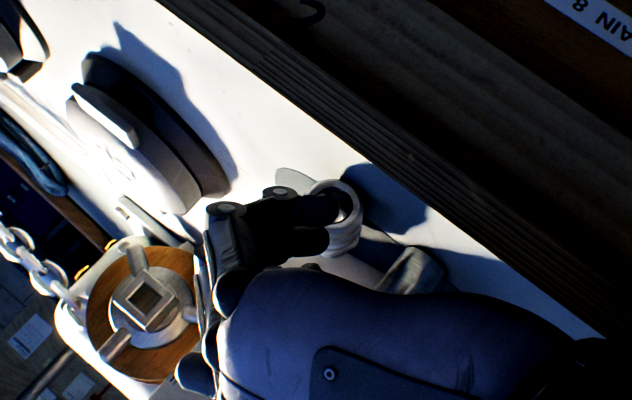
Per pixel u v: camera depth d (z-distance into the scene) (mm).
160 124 352
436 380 138
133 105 353
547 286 225
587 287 226
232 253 182
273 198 217
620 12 390
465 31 319
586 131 304
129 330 575
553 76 372
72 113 368
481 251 233
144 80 344
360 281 322
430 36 317
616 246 285
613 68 377
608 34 384
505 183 292
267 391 161
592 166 298
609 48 381
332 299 155
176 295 584
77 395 5178
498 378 134
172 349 588
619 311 224
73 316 621
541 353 135
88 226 1203
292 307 156
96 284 608
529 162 297
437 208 233
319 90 246
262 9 317
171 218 620
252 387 164
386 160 238
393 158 238
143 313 553
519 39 380
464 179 237
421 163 238
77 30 356
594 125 306
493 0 388
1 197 5205
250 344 161
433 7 323
